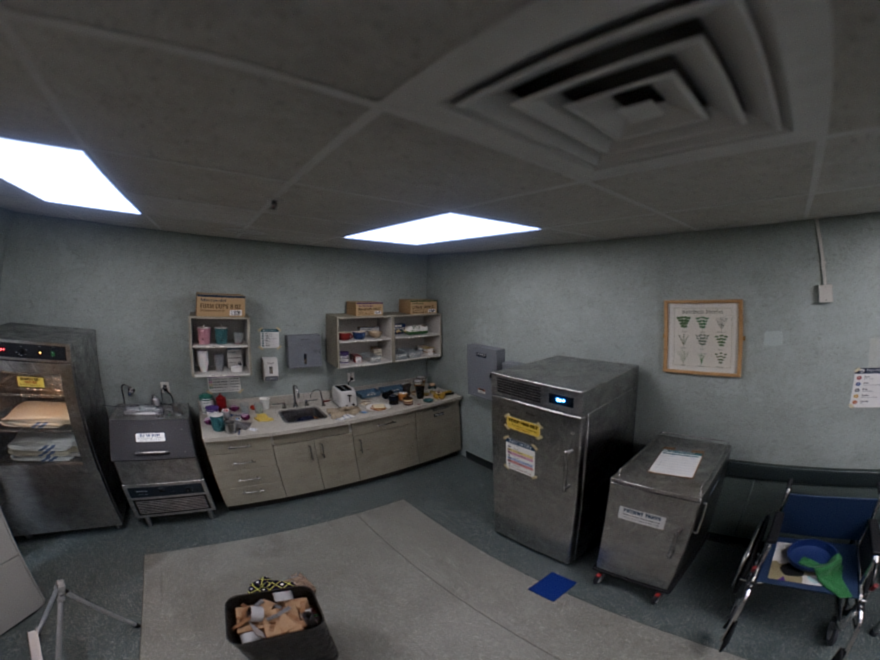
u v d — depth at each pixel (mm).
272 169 799
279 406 2211
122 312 1560
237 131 553
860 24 233
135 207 1105
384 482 2191
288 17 280
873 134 506
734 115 528
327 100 484
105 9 164
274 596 479
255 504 1435
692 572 956
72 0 127
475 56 394
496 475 1687
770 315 1558
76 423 784
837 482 967
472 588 965
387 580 959
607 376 1736
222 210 1285
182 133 520
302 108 500
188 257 2028
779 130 571
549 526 1351
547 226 1769
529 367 1997
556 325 2478
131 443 1025
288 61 365
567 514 1313
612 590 908
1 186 560
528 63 450
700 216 1473
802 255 1504
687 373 1763
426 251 3274
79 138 425
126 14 186
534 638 565
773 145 633
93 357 1231
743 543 1104
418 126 603
